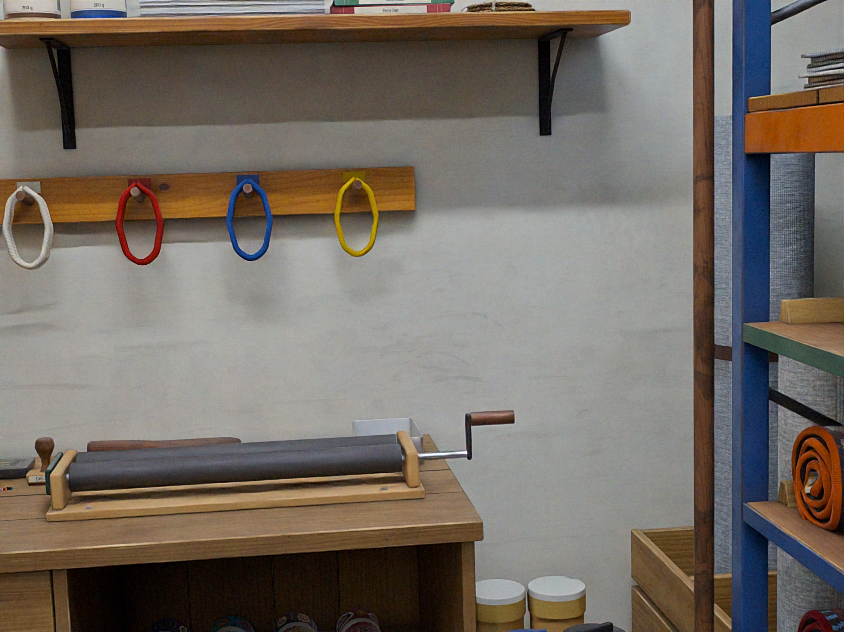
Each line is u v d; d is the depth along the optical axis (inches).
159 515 71.64
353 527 68.12
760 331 63.07
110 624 82.30
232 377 89.00
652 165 90.97
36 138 85.33
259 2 78.32
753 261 65.04
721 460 85.22
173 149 86.57
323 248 88.70
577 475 93.13
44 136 85.38
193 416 88.99
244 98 86.75
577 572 94.06
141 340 87.88
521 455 92.39
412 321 90.15
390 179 87.44
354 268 89.15
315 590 90.86
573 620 88.30
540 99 89.15
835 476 59.34
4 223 82.70
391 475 76.94
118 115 85.83
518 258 90.56
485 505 92.51
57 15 79.82
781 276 81.59
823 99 55.25
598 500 93.57
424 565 87.44
